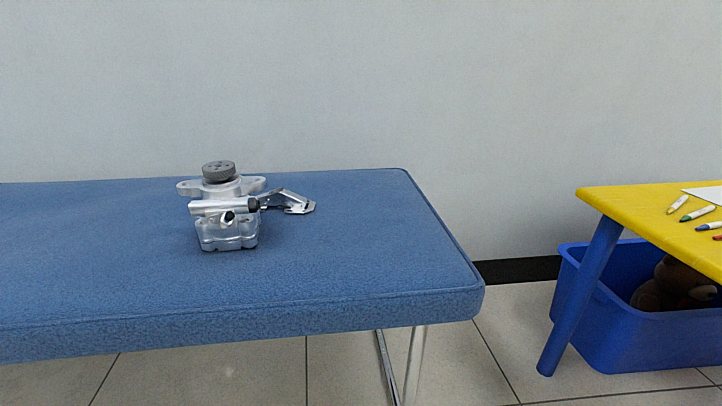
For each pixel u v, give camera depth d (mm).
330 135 757
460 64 714
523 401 722
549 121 802
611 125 826
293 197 560
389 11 650
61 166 723
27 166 715
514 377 771
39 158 710
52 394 738
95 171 736
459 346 846
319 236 504
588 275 628
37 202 606
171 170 754
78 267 435
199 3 609
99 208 579
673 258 777
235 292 399
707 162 914
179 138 722
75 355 387
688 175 929
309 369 789
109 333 377
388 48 682
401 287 417
